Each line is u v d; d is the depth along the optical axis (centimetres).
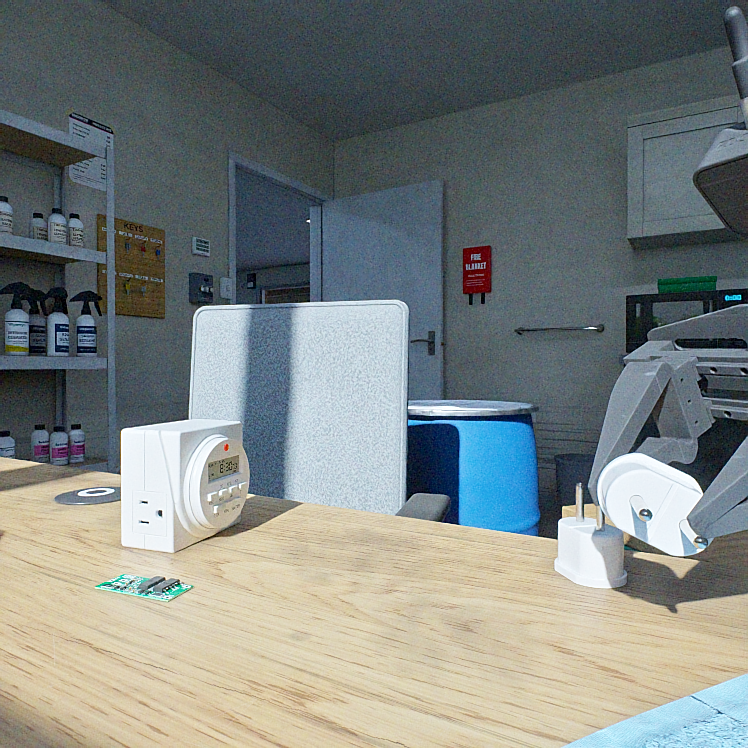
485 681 21.2
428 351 360.1
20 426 226.3
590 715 19.1
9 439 196.0
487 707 19.6
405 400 98.9
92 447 252.9
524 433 143.9
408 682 21.2
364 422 99.6
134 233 269.2
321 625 25.8
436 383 357.8
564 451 335.0
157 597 28.7
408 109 363.9
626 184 316.5
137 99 272.0
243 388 106.4
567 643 24.1
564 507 69.5
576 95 329.4
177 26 275.0
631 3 257.9
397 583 30.8
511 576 31.8
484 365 359.1
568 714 19.2
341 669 22.1
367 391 99.6
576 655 23.1
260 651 23.5
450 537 39.1
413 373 366.5
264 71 316.9
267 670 22.0
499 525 137.1
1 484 57.0
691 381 28.1
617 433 26.0
